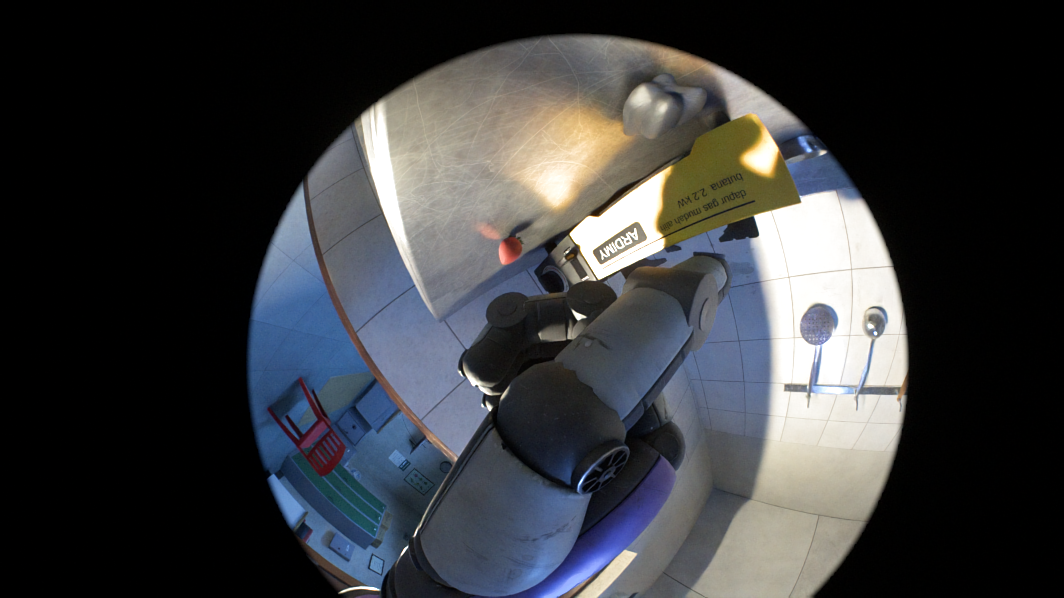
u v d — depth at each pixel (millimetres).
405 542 1795
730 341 558
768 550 559
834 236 130
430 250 90
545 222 171
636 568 667
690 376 802
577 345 54
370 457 2395
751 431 692
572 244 211
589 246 200
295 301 285
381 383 281
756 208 72
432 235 79
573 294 96
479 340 87
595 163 97
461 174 51
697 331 57
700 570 770
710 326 65
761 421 619
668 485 58
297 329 377
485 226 111
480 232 115
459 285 184
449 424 293
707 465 1073
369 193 154
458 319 304
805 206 152
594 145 73
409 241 68
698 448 920
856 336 178
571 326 96
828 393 312
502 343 88
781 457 601
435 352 282
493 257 179
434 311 195
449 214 73
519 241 153
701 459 974
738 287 431
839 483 299
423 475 3078
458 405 304
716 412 808
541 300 94
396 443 2813
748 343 507
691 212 108
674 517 834
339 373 1169
